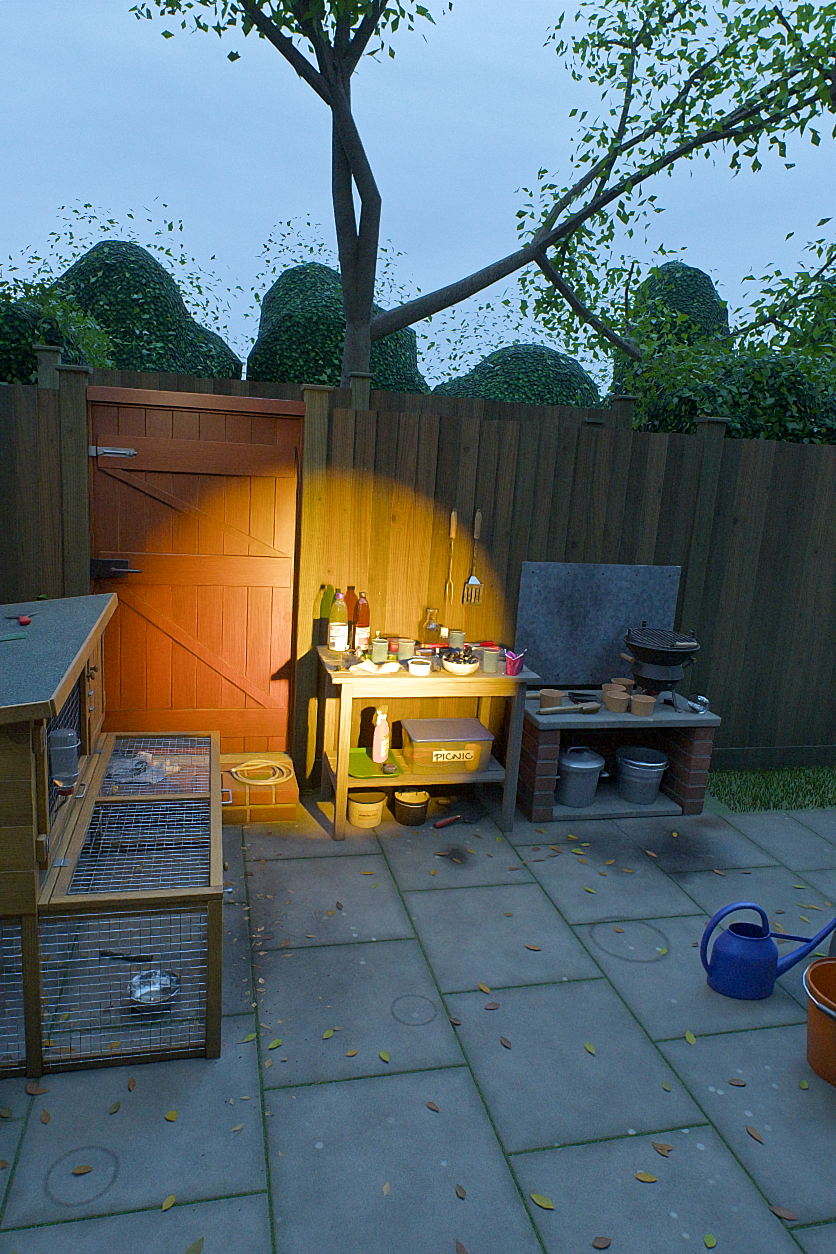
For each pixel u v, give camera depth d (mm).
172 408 3507
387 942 2813
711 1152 2040
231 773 3725
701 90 7192
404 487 3783
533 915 3034
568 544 4037
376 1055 2291
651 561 4152
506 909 3062
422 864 3351
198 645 3755
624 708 3863
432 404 4790
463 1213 1835
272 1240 1747
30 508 3434
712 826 3877
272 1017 2414
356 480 3729
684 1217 1860
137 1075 2165
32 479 3411
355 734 3984
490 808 3914
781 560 4333
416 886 3182
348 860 3343
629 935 2947
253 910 2949
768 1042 2444
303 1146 1981
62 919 2064
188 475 3606
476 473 3854
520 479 3907
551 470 3925
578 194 6583
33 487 3418
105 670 3703
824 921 3122
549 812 3789
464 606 3970
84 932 2758
